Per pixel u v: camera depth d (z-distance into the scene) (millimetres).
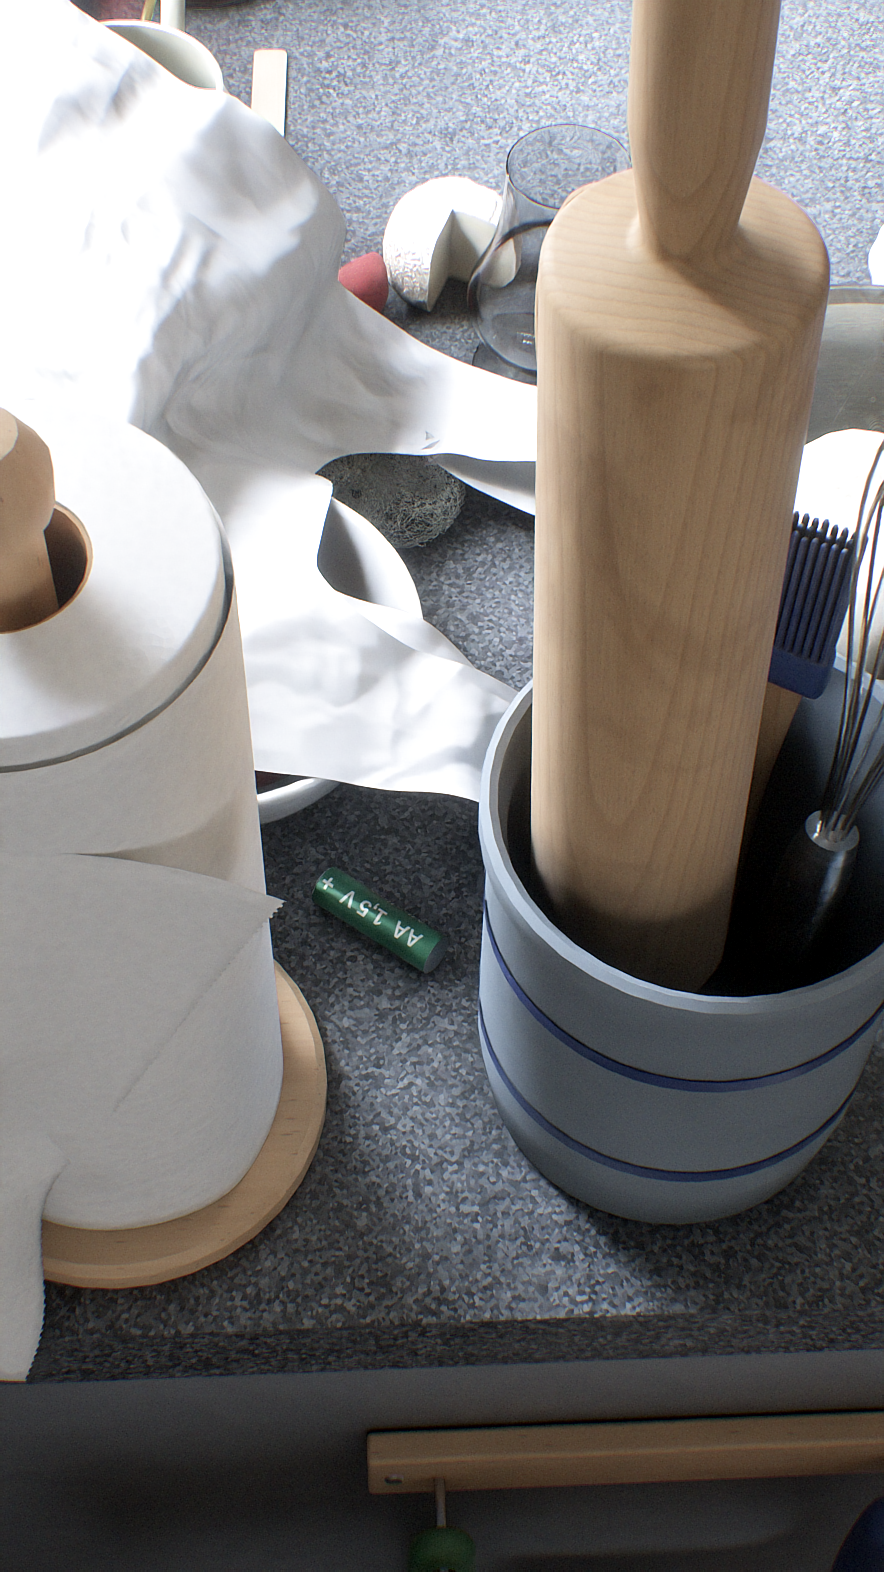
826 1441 767
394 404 864
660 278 429
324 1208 703
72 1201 666
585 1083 630
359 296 908
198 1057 612
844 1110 682
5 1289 650
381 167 981
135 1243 681
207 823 535
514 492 849
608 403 438
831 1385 753
